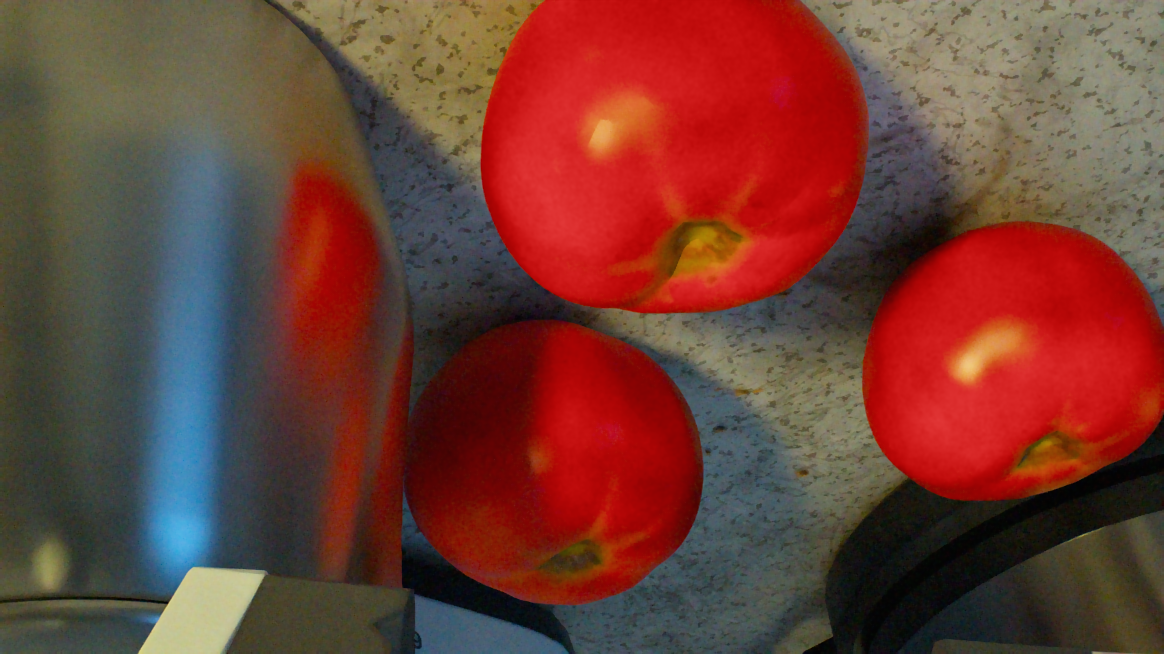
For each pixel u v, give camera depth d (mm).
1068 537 432
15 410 213
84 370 218
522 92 266
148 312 225
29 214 224
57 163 228
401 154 322
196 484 220
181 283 230
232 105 249
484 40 302
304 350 242
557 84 261
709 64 258
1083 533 430
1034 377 337
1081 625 421
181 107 242
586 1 268
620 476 335
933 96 338
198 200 236
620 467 335
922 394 345
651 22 262
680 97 257
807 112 263
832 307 392
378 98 308
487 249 350
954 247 355
